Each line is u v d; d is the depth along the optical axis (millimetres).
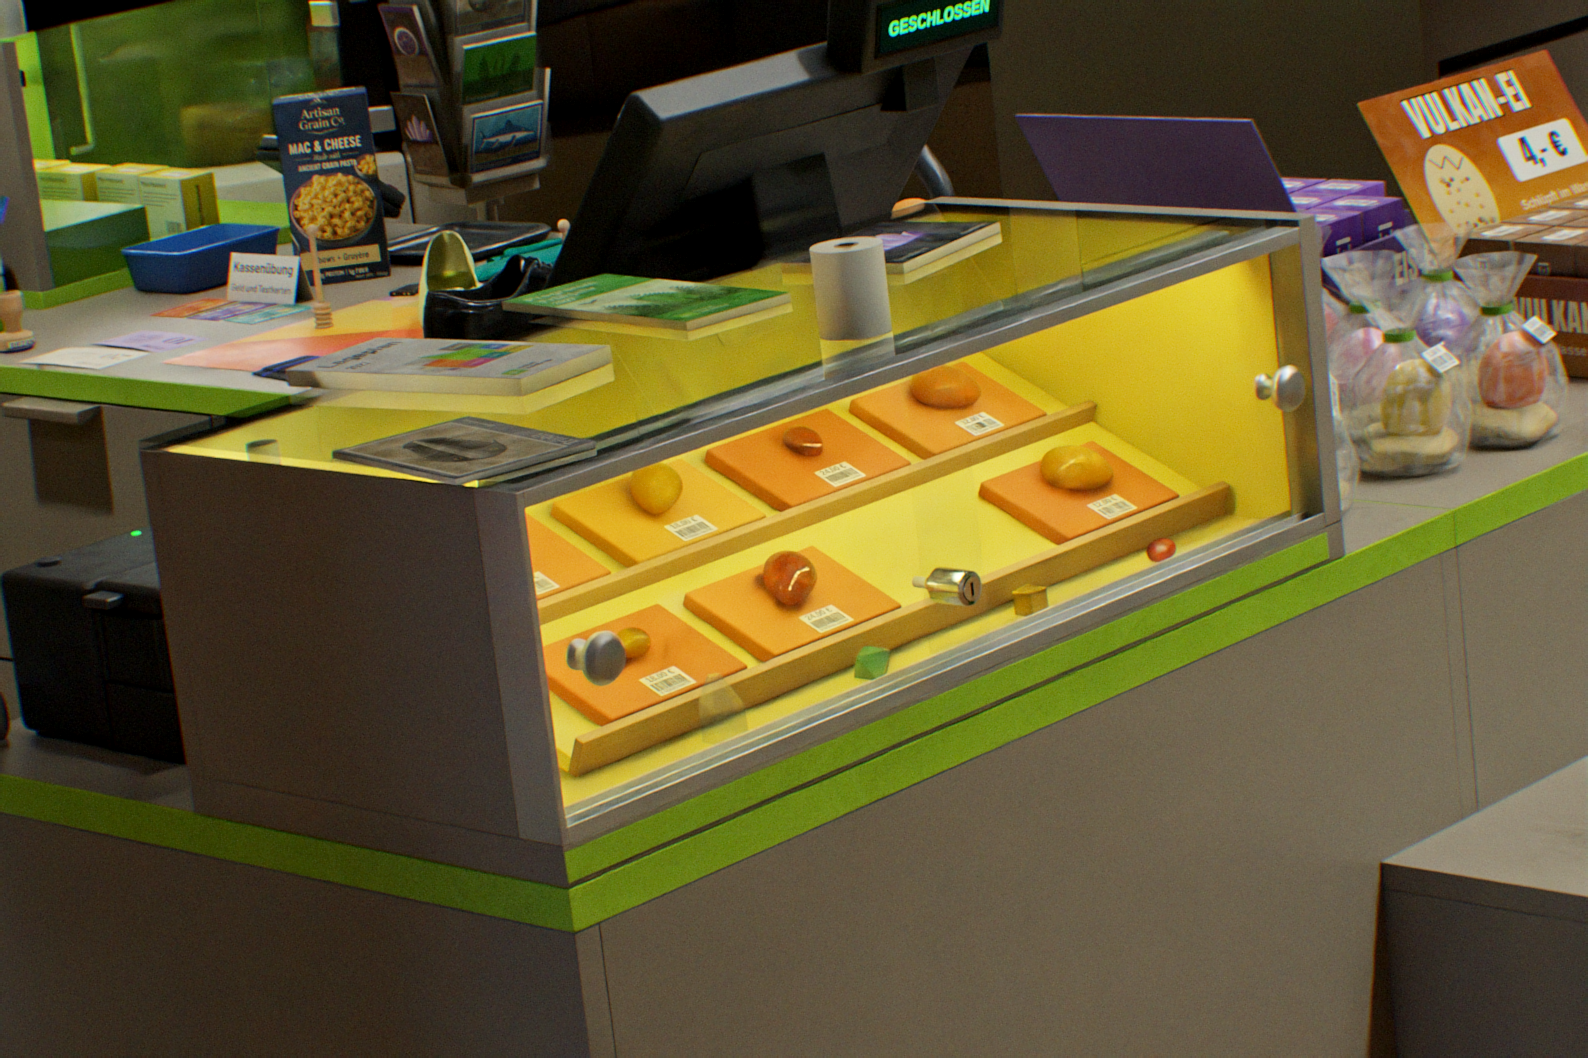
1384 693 3426
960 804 3076
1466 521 3486
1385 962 3457
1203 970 3290
